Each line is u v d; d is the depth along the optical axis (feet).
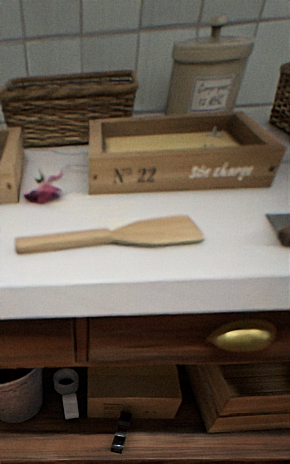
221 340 1.451
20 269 1.239
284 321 1.410
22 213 1.554
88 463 3.942
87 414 3.540
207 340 1.507
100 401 3.286
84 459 3.260
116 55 2.232
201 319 1.409
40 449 3.356
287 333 1.470
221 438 3.313
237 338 1.418
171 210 1.481
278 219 1.341
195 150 1.483
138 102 2.435
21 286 1.181
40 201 1.615
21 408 3.322
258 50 2.201
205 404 3.365
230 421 3.170
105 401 3.280
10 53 2.232
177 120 1.871
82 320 1.441
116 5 2.048
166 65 2.268
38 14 2.084
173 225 1.330
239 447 3.239
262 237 1.283
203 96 2.000
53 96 1.930
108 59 2.249
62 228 1.432
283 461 3.819
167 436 3.365
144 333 1.485
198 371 3.499
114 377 3.391
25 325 1.456
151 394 3.223
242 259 1.193
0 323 1.449
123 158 1.499
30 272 1.222
